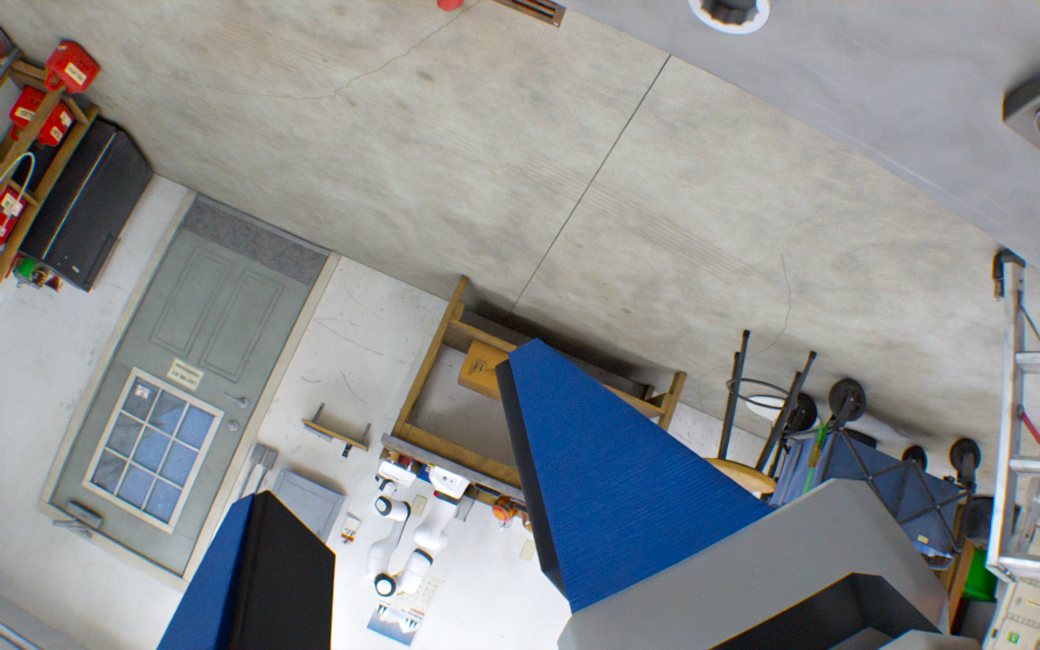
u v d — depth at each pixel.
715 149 1.740
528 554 3.799
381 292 4.015
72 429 3.542
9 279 3.641
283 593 0.068
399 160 2.545
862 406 2.714
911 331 2.156
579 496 0.050
